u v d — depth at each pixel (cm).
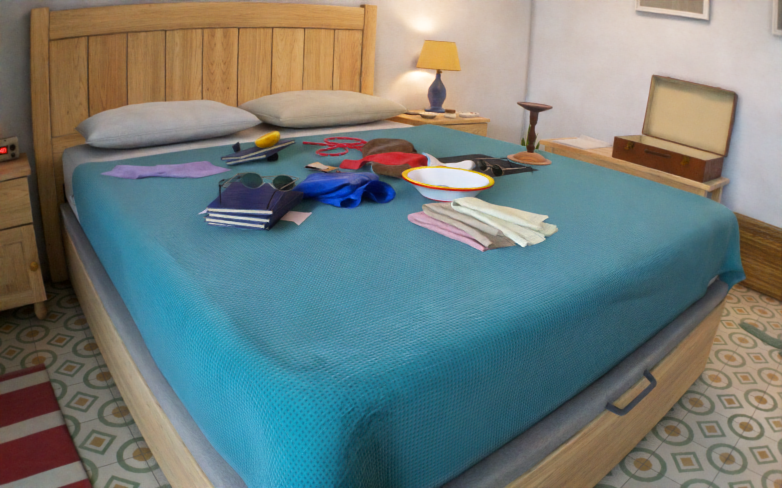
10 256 157.8
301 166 153.2
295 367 59.4
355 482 55.1
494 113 358.3
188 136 181.9
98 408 134.4
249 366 59.5
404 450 63.1
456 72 324.7
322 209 116.2
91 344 164.6
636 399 100.2
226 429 65.4
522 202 129.5
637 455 127.5
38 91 176.3
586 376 91.0
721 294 144.5
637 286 93.4
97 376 148.4
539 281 84.3
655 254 99.7
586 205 131.0
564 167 173.2
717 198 263.4
